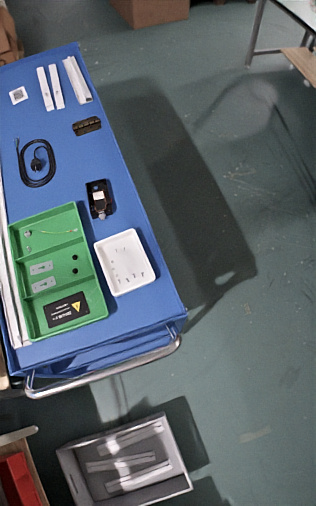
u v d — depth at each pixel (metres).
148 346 1.422
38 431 1.441
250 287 1.729
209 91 2.324
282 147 2.109
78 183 0.993
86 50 2.575
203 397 1.514
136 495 1.251
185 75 2.402
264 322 1.654
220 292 1.721
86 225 0.936
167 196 1.949
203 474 1.364
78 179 0.999
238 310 1.682
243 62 2.493
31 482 1.160
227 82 2.373
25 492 1.076
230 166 2.037
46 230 0.927
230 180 1.995
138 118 2.205
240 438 1.430
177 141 2.118
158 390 1.530
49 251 0.887
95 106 1.128
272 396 1.505
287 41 2.680
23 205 0.966
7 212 0.957
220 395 1.516
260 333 1.633
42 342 0.807
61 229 0.927
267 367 1.564
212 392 1.523
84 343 0.807
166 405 1.501
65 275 0.874
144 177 2.003
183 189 1.968
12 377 1.544
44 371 1.009
